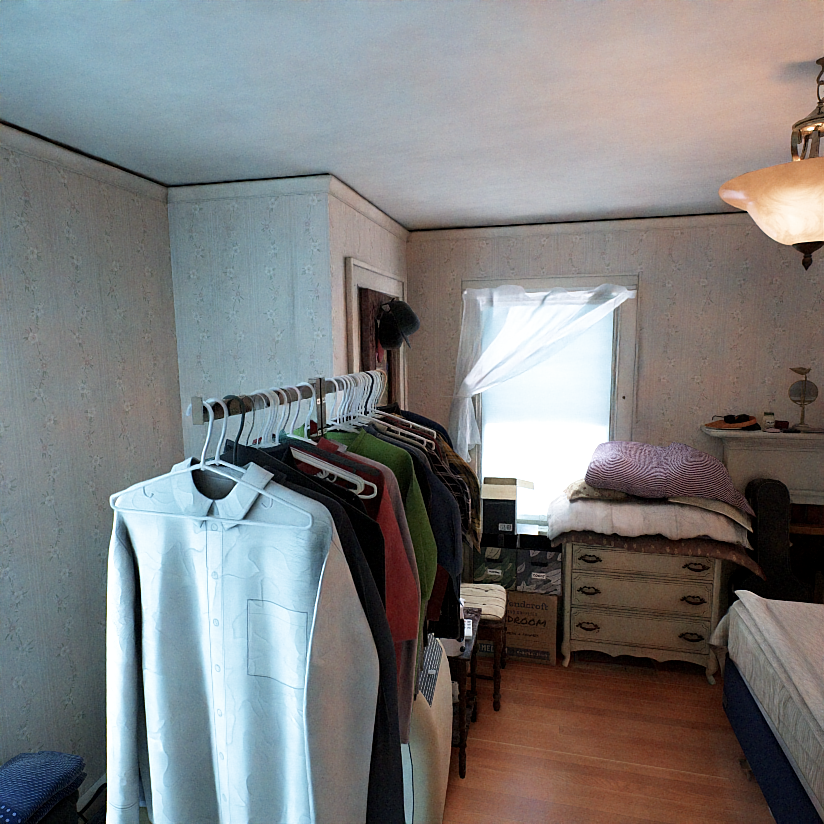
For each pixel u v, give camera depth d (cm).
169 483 102.0
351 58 132.1
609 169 223.2
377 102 156.9
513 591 312.5
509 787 229.5
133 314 223.8
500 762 242.9
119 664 106.6
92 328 204.0
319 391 135.8
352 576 103.0
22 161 176.1
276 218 231.5
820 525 312.3
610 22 118.2
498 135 183.8
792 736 178.2
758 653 208.1
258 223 233.6
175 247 243.9
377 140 187.2
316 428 135.5
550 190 254.5
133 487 101.1
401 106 159.8
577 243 324.8
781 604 227.7
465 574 330.5
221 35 121.6
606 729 262.5
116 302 215.0
